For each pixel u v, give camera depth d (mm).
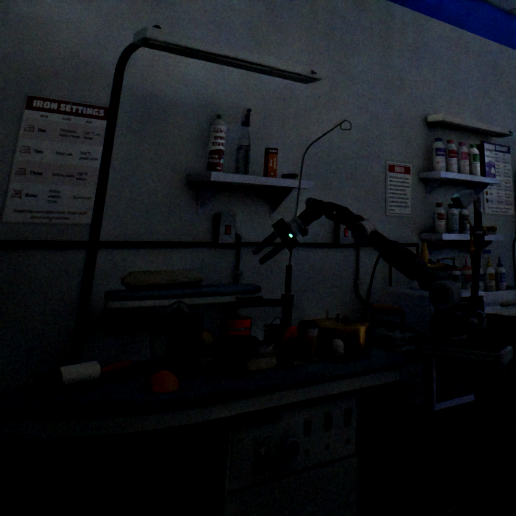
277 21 2852
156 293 1946
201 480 1584
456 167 3351
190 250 2296
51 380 1434
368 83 3185
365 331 1946
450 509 2353
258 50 2736
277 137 2698
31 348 1868
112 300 1881
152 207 2233
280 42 2835
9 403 1327
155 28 1825
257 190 2562
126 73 2282
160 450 1930
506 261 3663
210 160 2314
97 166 2126
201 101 2475
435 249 3177
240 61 2030
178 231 2281
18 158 1960
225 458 1536
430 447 2901
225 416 1507
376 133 3140
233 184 2421
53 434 1324
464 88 3775
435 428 2951
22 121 1993
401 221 3118
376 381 1859
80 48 2184
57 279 1962
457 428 3054
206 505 1546
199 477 1593
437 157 3289
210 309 2297
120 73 2022
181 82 2432
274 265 2535
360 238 2020
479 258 2183
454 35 3833
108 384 1499
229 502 1510
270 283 2502
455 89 3707
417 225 3194
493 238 3378
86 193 2080
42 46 2095
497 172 3805
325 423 1753
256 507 1554
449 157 3363
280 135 2712
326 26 3068
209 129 2471
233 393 1522
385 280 2948
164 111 2353
